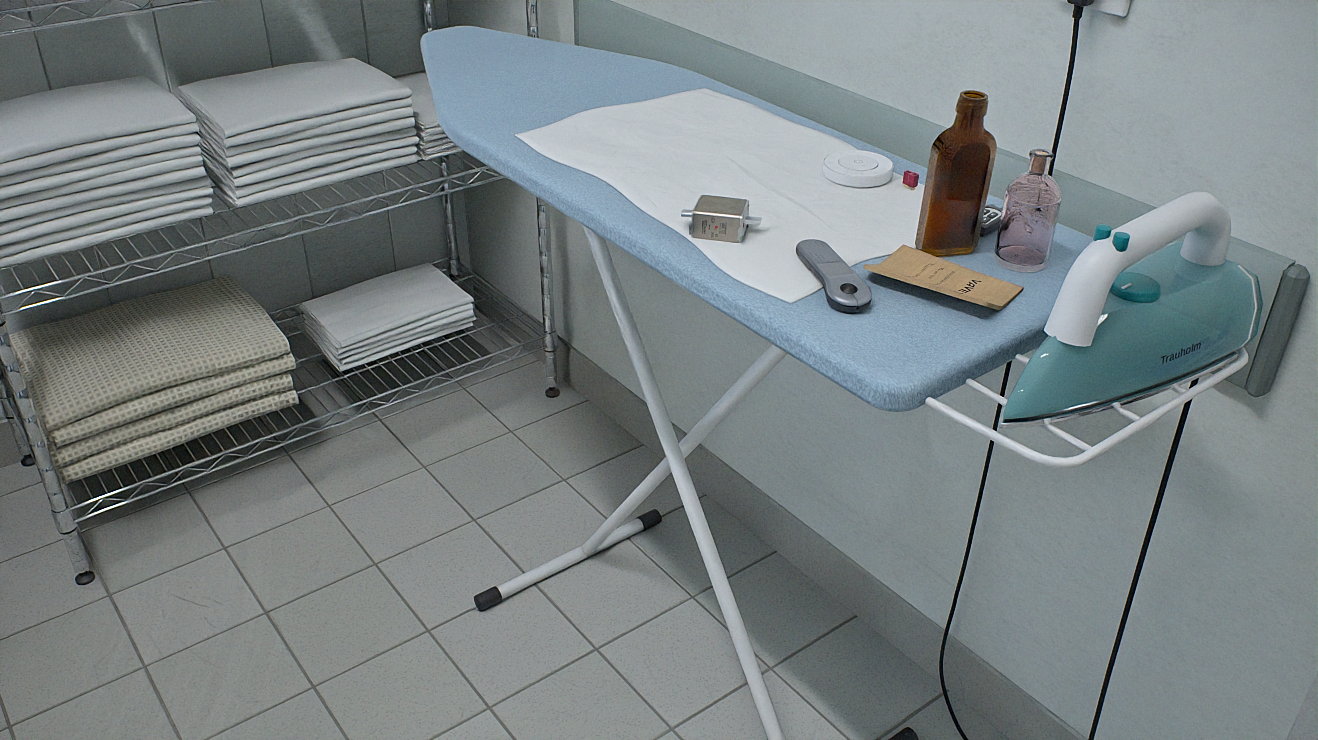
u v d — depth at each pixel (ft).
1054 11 4.128
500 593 6.307
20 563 6.591
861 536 6.054
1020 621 5.288
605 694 5.803
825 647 6.082
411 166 8.234
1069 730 5.228
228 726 5.616
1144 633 4.717
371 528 6.873
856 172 4.087
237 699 5.760
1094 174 4.212
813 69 5.219
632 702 5.760
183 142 5.980
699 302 6.576
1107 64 4.027
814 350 3.205
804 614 6.288
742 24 5.510
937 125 4.721
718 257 3.626
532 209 7.857
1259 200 3.743
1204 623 4.459
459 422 7.805
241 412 6.822
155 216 6.093
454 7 7.827
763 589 6.452
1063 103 4.088
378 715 5.680
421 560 6.638
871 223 3.848
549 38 6.966
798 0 5.154
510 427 7.759
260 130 6.236
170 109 6.037
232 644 6.074
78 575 6.459
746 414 6.557
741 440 6.686
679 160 4.302
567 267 7.720
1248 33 3.598
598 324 7.627
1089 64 4.083
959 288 3.444
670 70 5.206
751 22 5.454
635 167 4.239
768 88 5.397
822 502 6.238
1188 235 3.224
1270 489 4.045
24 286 6.953
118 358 6.489
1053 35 4.163
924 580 5.752
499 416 7.868
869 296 3.336
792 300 3.393
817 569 6.442
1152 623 4.667
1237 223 3.829
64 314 7.176
